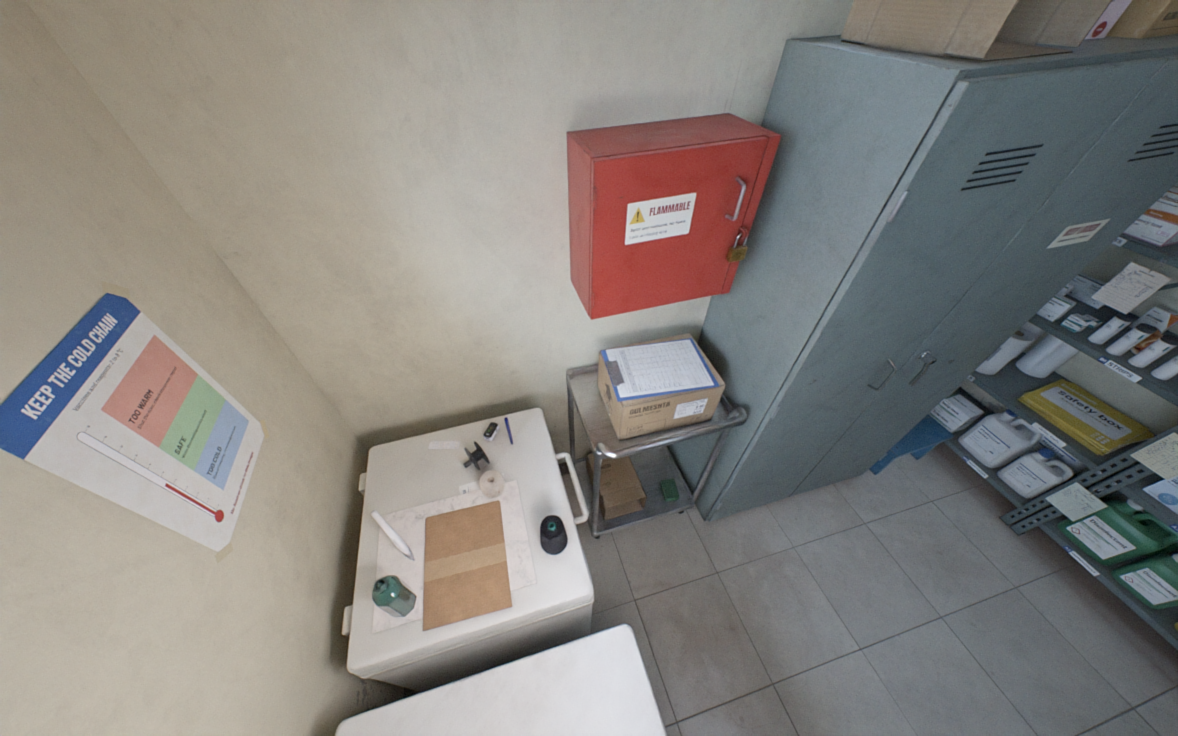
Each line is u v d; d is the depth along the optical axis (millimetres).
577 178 908
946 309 1066
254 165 804
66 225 579
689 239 974
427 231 994
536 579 986
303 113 768
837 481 1962
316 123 784
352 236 953
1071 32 677
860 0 783
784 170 981
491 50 778
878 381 1270
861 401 1346
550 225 1073
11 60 553
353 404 1337
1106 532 1547
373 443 1505
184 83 695
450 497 1143
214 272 876
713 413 1296
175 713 583
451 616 928
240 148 779
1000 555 1754
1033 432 1784
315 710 896
